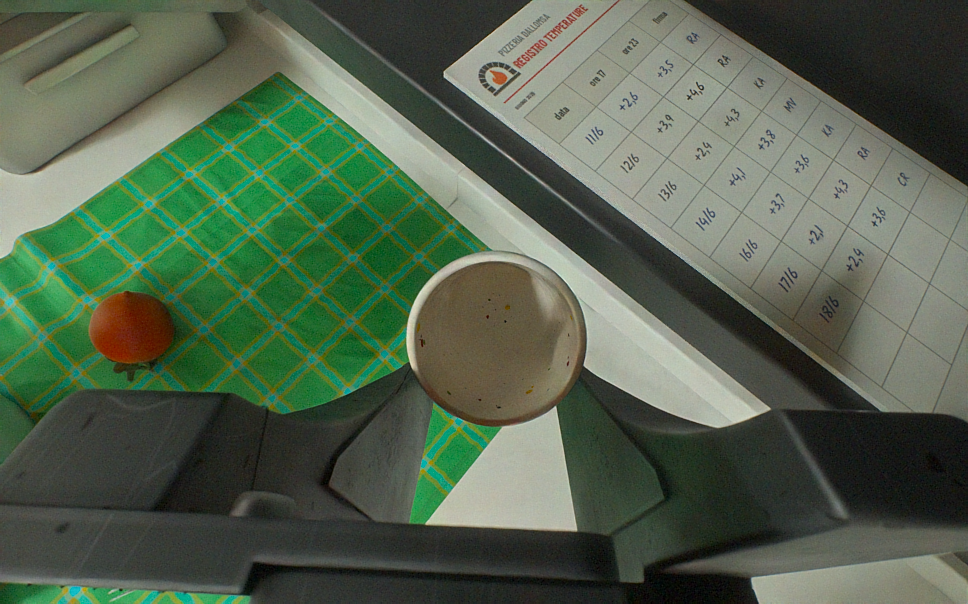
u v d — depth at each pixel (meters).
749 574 0.061
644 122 0.132
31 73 0.350
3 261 0.371
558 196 0.124
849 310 0.118
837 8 0.137
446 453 0.356
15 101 0.354
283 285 0.389
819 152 0.135
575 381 0.106
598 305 0.395
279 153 0.434
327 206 0.419
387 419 0.088
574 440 0.114
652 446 0.063
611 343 0.403
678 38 0.146
